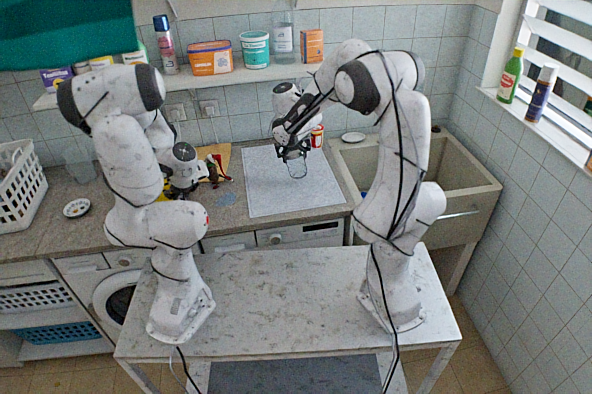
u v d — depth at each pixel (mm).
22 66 453
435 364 1087
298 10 1433
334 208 1370
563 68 1229
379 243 935
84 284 1425
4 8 399
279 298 1077
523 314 1501
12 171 1231
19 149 1285
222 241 1397
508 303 1603
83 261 1335
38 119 1505
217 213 1367
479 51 1560
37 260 1265
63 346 1790
